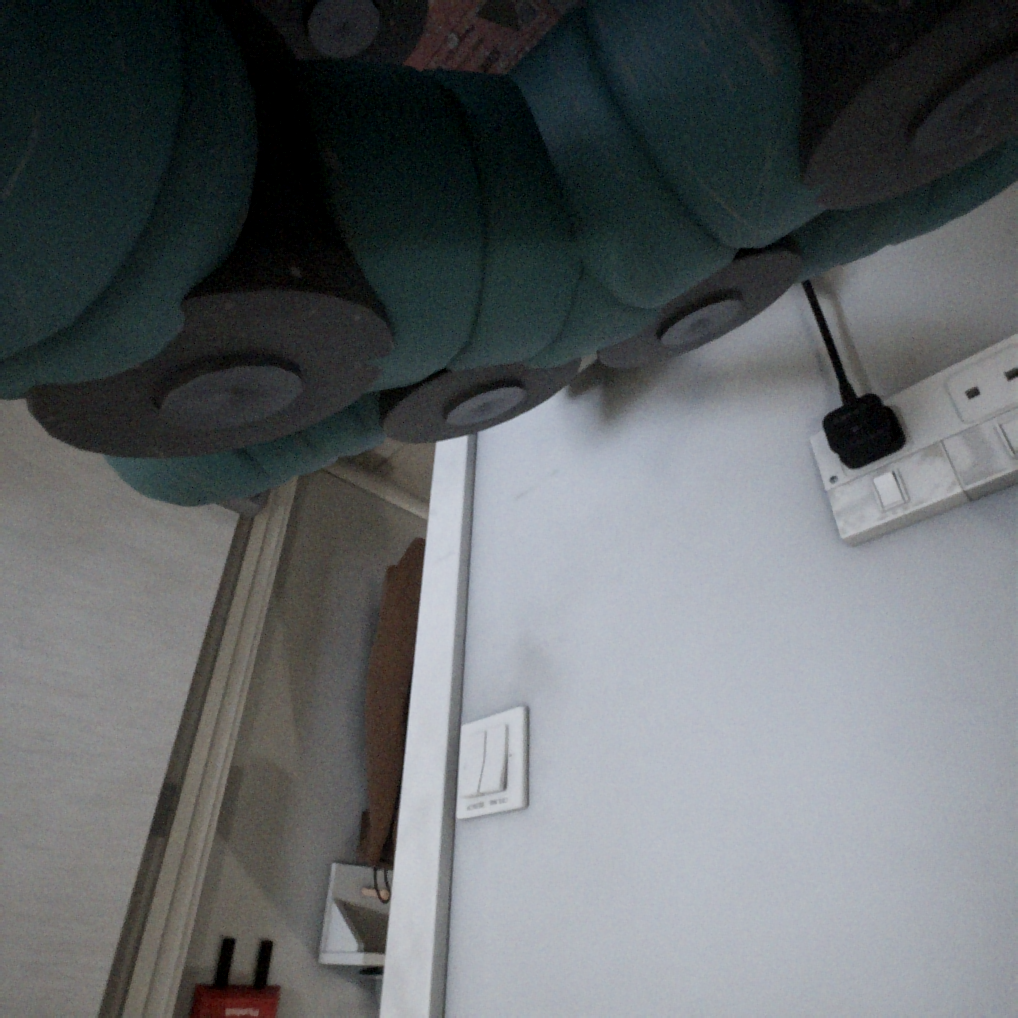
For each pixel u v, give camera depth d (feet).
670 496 1.919
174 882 3.931
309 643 5.558
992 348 1.344
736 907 1.329
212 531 4.917
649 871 1.500
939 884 1.102
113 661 4.108
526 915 1.698
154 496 0.172
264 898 4.520
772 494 1.665
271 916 4.502
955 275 1.528
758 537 1.645
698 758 1.525
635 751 1.659
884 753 1.245
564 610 2.055
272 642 5.337
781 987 1.212
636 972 1.425
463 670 2.308
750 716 1.473
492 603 2.339
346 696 5.589
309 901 4.710
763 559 1.609
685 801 1.505
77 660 3.976
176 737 4.307
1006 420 1.263
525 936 1.674
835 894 1.210
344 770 5.304
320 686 5.465
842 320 1.716
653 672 1.716
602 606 1.943
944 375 1.398
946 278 1.542
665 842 1.500
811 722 1.369
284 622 5.481
